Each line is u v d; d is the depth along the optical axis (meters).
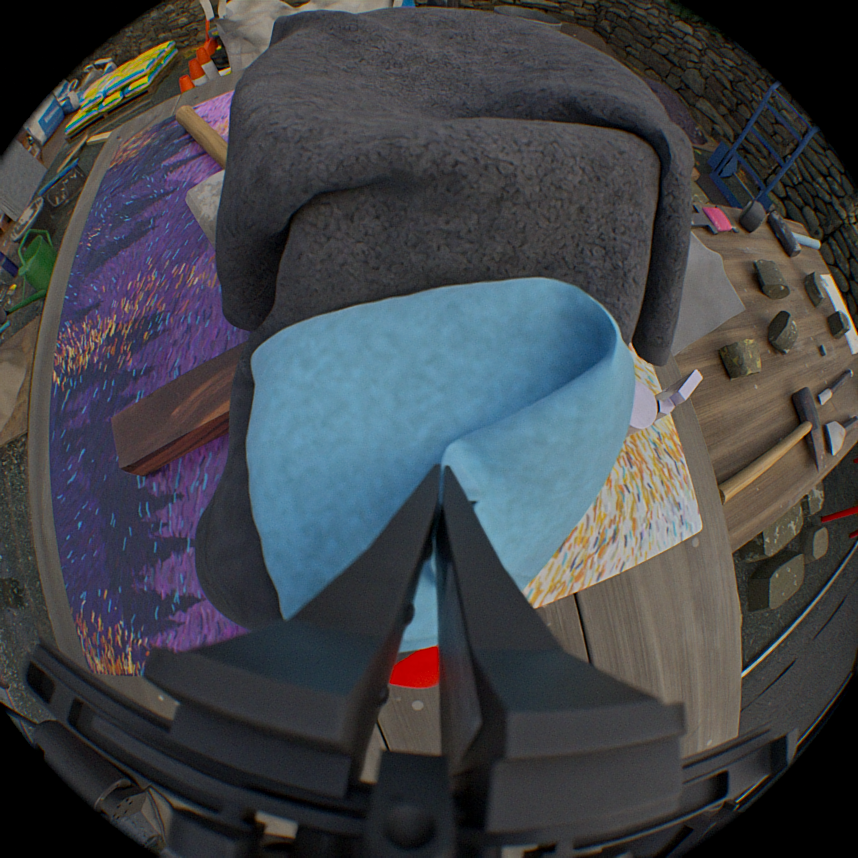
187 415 0.239
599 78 0.107
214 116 0.370
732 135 1.583
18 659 0.858
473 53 0.135
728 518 0.421
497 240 0.110
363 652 0.052
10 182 1.203
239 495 0.136
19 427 1.020
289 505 0.116
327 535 0.116
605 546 0.256
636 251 0.111
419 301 0.121
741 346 0.434
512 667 0.051
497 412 0.121
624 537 0.257
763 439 0.449
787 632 0.980
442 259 0.118
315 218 0.109
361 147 0.088
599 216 0.107
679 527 0.259
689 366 0.471
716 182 1.568
